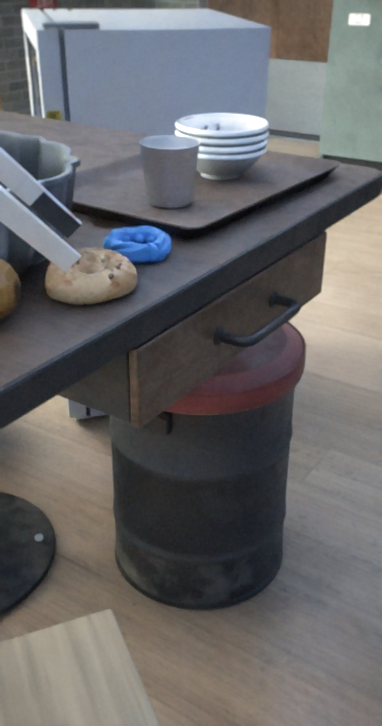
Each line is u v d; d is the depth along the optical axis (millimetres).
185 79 1537
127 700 508
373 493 1616
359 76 3614
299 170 1091
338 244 2991
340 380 2041
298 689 1191
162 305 695
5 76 4409
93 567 1415
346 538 1492
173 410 1131
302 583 1385
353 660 1240
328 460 1718
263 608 1332
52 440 1779
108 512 1552
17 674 526
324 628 1296
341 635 1284
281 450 1255
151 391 721
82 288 666
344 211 1003
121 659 536
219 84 1556
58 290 673
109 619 567
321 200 974
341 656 1247
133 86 1520
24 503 1562
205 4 4694
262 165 1116
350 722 1144
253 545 1298
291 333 1270
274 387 1149
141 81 1519
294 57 4500
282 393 1170
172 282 731
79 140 1263
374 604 1345
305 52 4454
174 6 4733
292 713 1155
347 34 3573
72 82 1491
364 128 3693
